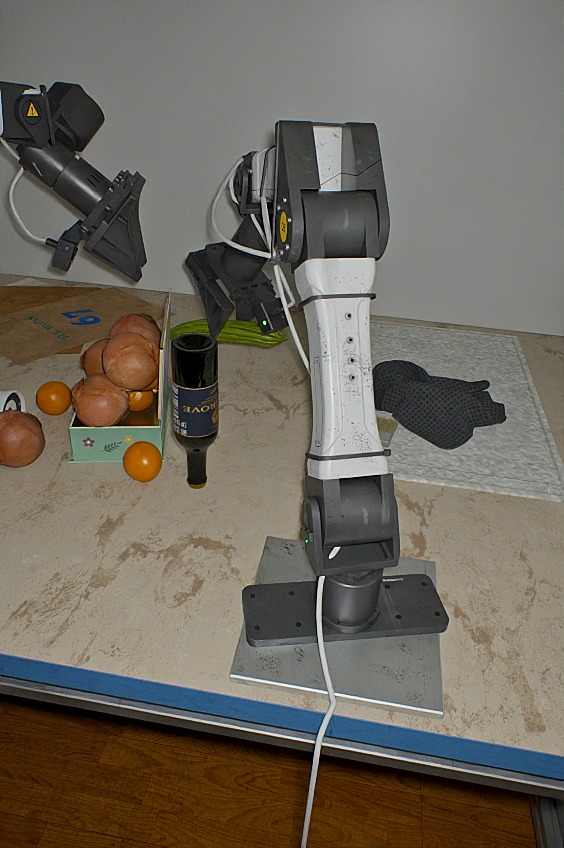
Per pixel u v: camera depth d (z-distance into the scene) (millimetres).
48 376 1044
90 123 833
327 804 1306
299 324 1282
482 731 551
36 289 1359
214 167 1241
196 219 1300
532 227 1203
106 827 1247
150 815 1270
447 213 1215
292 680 572
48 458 853
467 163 1164
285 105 1164
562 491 845
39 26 1163
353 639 613
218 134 1209
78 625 623
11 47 1189
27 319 1223
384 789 1338
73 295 1342
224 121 1195
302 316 1318
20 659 591
